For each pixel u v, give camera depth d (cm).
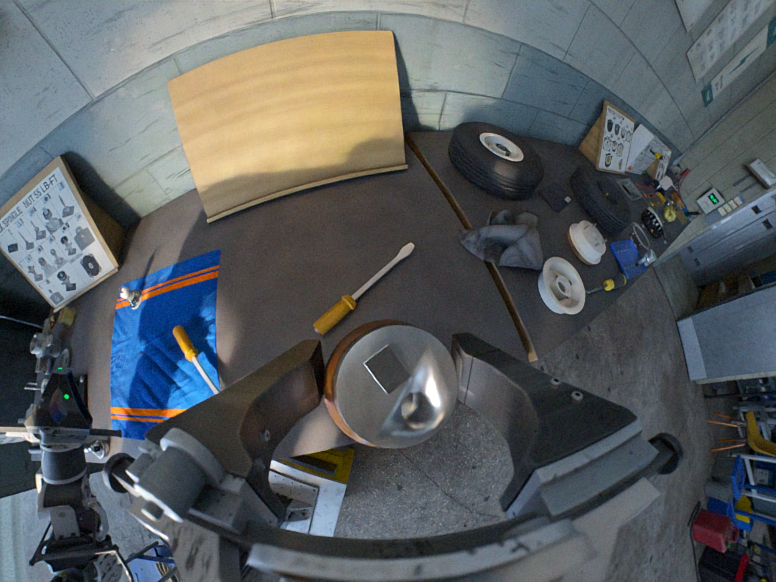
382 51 29.8
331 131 38.7
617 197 47.3
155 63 15.3
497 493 88.4
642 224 55.3
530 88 44.7
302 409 8.8
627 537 55.0
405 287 37.5
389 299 36.5
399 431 8.7
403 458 98.0
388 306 36.1
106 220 31.2
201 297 34.3
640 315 138.7
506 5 21.2
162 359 29.0
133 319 30.8
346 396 8.7
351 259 38.9
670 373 114.1
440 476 94.1
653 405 102.7
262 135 34.5
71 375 11.3
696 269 171.2
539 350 34.4
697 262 167.5
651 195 72.1
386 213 43.2
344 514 82.7
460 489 90.6
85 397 21.0
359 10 22.3
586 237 40.2
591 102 47.5
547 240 44.2
